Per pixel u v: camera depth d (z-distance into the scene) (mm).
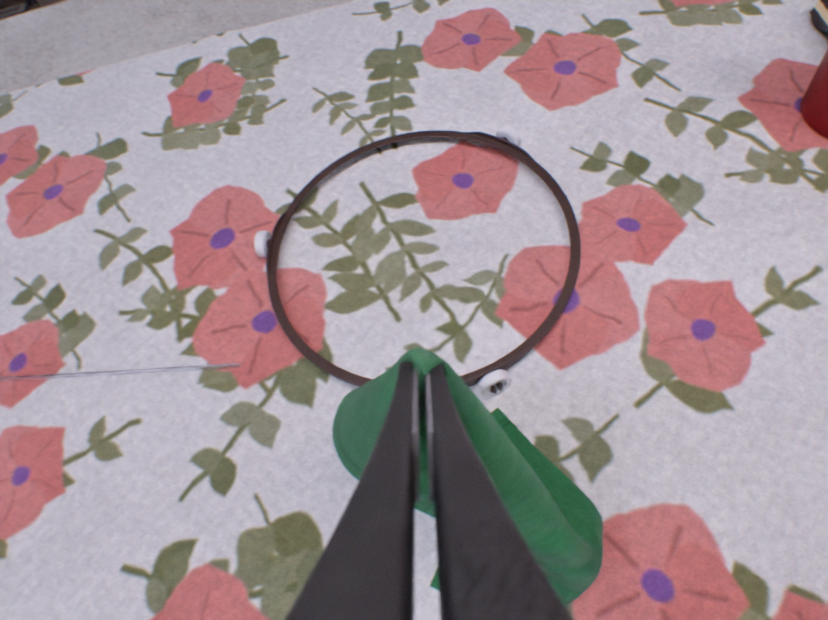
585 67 453
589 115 431
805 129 396
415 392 142
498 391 340
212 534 326
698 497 299
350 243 409
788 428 308
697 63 436
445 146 438
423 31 504
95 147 499
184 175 463
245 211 437
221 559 319
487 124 441
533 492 217
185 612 310
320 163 448
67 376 390
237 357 380
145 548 330
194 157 472
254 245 401
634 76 441
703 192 384
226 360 380
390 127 453
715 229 365
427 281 382
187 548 326
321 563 78
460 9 511
